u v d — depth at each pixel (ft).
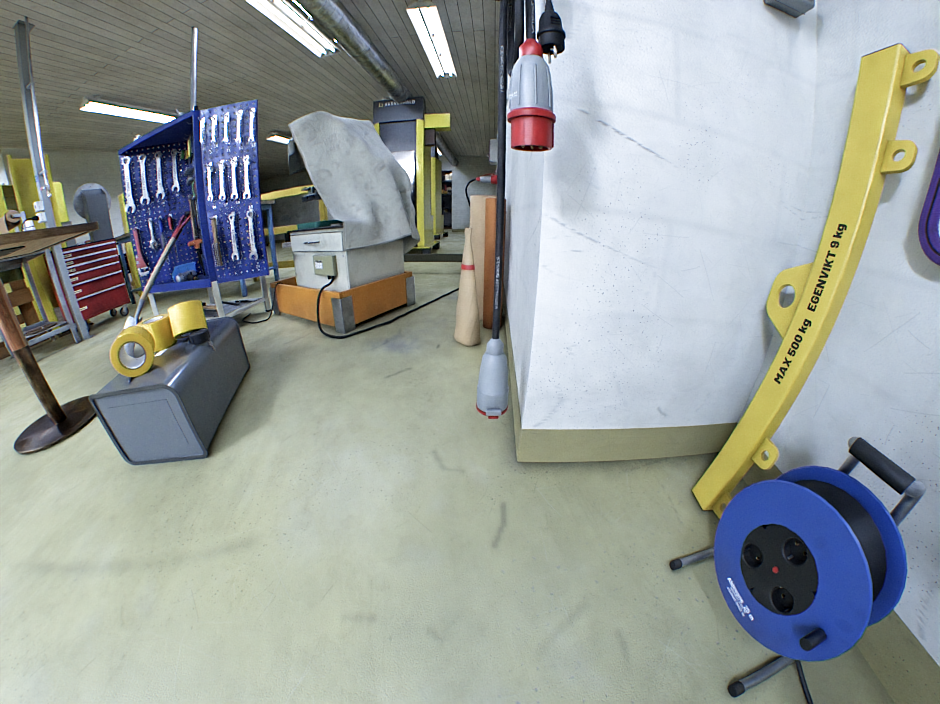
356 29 5.360
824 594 0.535
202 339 2.495
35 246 1.588
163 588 1.022
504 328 5.243
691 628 1.030
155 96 6.140
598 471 2.284
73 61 2.751
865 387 0.962
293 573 1.393
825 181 1.125
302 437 2.580
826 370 1.266
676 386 2.053
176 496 1.674
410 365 3.973
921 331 0.637
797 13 0.737
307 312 5.336
